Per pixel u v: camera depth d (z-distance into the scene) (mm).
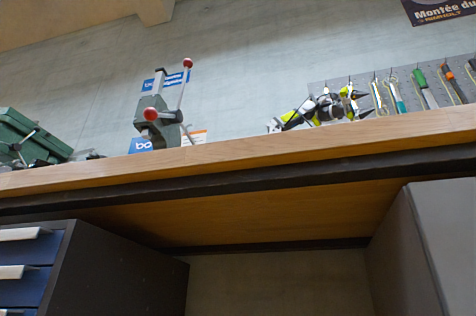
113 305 633
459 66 1242
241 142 503
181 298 943
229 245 1044
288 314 957
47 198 616
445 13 1436
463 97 1113
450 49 1320
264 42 1721
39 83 2233
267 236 946
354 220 780
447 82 1218
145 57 2001
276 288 1008
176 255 1113
